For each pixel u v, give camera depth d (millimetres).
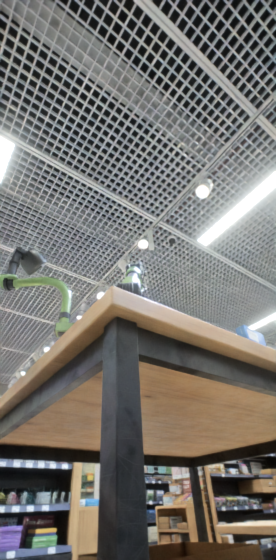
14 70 3046
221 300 5309
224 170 3650
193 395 660
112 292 373
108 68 2769
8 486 2220
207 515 3355
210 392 648
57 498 2340
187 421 851
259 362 524
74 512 2133
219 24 2820
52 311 5374
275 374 560
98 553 252
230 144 2298
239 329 1121
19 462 2129
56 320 5617
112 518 252
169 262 4439
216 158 2386
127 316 384
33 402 571
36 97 3249
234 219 3854
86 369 420
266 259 4465
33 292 4957
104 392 339
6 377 7784
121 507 255
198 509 1309
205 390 636
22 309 5309
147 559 245
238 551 810
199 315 5676
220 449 1276
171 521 3447
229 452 1288
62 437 957
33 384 567
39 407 544
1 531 1832
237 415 819
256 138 3706
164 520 3469
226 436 1051
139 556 242
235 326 6107
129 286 854
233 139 2268
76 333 427
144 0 2147
